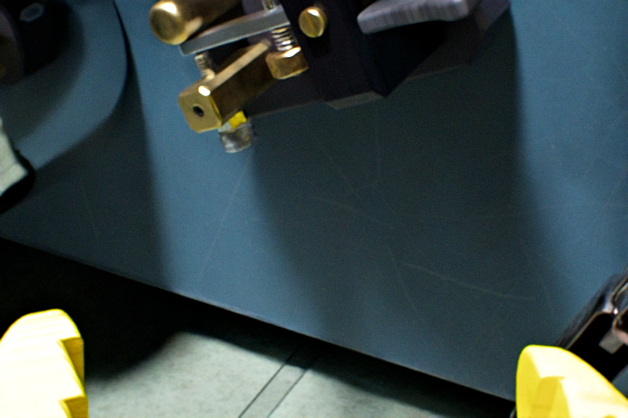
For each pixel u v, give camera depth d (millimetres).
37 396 105
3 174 290
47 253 423
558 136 261
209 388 356
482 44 243
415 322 313
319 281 323
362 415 343
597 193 264
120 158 338
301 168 305
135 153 334
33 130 290
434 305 306
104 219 356
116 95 314
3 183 292
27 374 108
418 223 295
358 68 217
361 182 297
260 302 340
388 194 295
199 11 250
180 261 349
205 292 350
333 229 310
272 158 308
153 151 330
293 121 298
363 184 297
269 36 265
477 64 262
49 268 414
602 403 113
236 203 324
